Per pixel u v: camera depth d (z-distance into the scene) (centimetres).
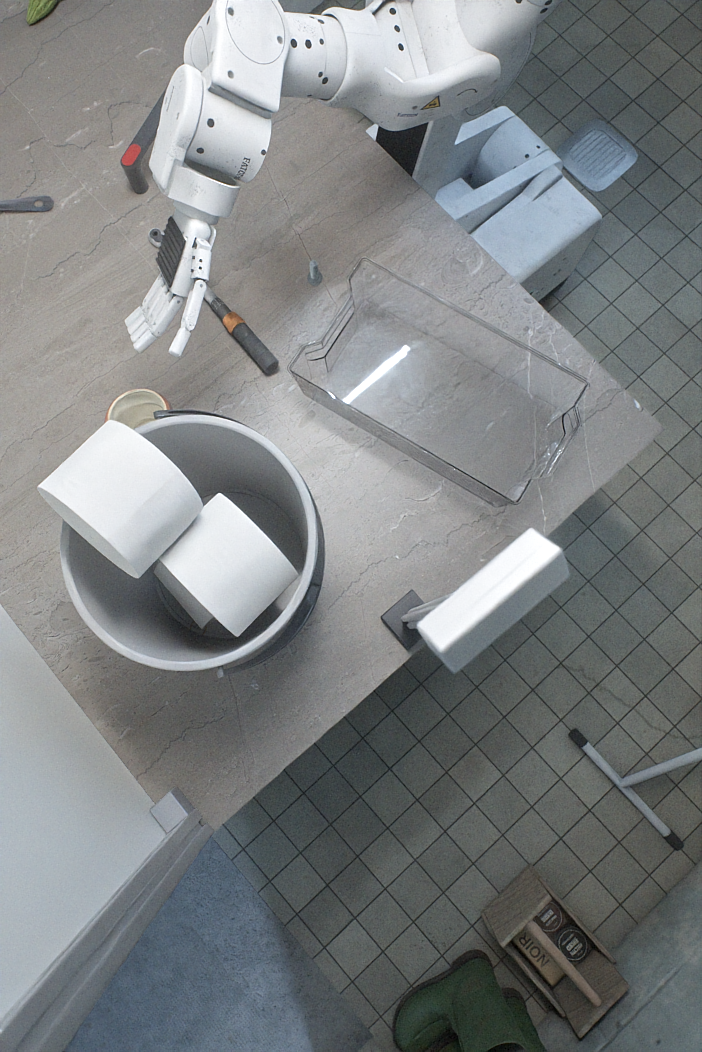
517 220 146.0
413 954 158.0
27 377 100.2
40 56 108.9
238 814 164.1
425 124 108.1
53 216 104.4
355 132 105.2
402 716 166.7
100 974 50.4
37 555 95.9
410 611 87.5
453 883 160.2
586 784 162.9
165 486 63.1
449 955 157.8
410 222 102.5
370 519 95.3
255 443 73.4
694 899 150.2
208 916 160.5
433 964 157.6
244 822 163.8
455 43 75.5
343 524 95.3
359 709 167.3
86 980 49.5
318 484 96.4
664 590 169.8
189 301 71.8
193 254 72.0
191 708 91.9
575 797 162.5
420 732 166.0
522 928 141.8
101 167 105.5
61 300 102.1
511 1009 147.9
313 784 164.7
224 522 68.9
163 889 67.1
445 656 36.5
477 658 168.4
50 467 97.9
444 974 155.0
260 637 69.0
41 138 106.6
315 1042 155.6
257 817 163.9
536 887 148.9
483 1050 123.3
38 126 106.9
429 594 93.4
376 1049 153.4
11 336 101.4
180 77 65.0
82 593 71.3
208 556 67.7
